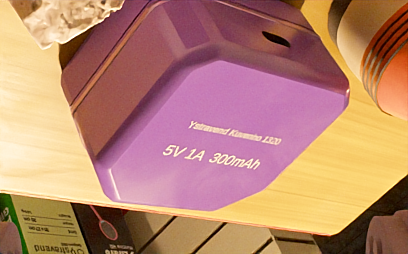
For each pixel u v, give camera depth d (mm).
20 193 221
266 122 179
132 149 167
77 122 176
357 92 245
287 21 186
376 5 192
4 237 111
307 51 180
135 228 1832
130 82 164
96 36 175
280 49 171
